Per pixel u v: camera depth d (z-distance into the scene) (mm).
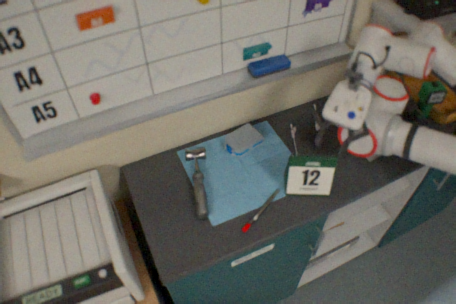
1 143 844
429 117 1216
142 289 985
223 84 971
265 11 899
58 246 885
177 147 1142
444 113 1214
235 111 1149
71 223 931
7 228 918
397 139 859
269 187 1033
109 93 873
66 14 686
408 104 1263
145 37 808
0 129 816
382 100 945
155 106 917
